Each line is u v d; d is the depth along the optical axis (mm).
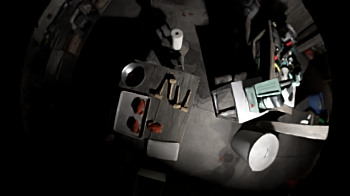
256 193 1786
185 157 1883
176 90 1180
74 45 1704
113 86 1977
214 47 2071
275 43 1235
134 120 1119
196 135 1922
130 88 1175
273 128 1447
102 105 1942
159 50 2048
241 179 1838
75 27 1874
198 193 1808
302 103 2005
